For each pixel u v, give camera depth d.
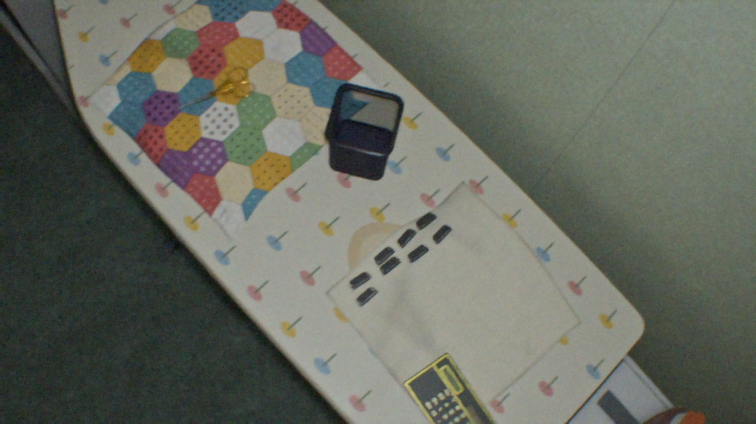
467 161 0.903
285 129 0.912
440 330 0.848
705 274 0.776
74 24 0.959
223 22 0.954
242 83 0.926
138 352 1.717
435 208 0.886
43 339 1.723
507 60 0.824
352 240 0.877
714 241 0.717
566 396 0.827
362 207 0.887
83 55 0.945
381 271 0.861
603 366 0.836
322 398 1.690
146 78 0.933
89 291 1.755
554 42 0.722
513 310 0.853
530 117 0.877
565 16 0.673
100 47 0.948
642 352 1.075
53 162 1.844
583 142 0.816
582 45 0.685
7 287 1.757
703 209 0.698
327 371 0.837
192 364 1.710
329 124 0.807
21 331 1.728
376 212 0.886
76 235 1.792
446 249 0.873
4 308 1.743
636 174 0.768
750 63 0.496
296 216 0.884
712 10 0.494
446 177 0.897
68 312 1.741
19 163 1.844
